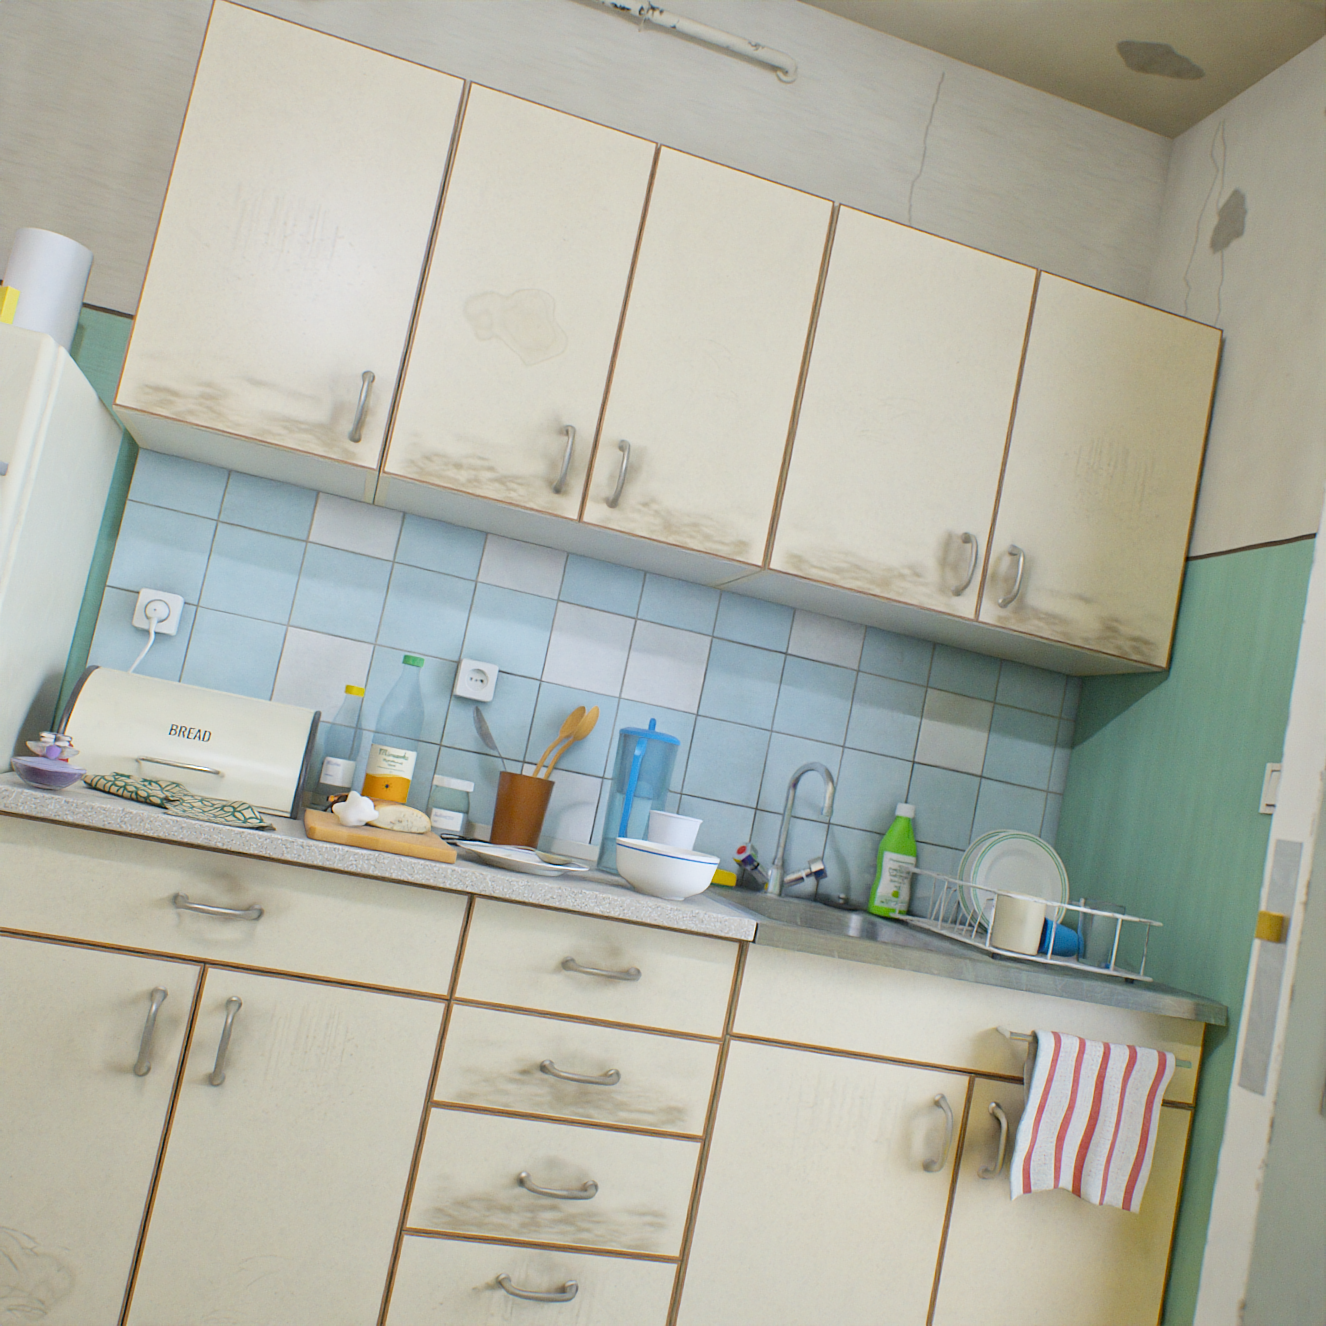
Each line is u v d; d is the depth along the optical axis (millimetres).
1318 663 873
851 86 2548
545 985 1761
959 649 2550
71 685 2138
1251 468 2255
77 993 1610
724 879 2322
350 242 1978
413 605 2278
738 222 2144
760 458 2138
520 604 2327
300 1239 1667
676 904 1802
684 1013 1810
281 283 1949
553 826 2327
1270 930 849
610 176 2090
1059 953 2175
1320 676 869
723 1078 1821
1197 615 2310
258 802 1913
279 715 2009
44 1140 1594
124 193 2189
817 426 2166
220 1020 1652
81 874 1616
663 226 2110
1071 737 2607
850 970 1877
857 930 2342
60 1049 1602
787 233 2166
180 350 1908
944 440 2226
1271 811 2015
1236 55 2423
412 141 2009
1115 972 2045
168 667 2168
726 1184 1817
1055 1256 1945
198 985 1646
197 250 1920
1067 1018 1966
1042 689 2594
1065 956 2196
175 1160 1631
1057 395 2287
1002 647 2437
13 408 1580
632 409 2084
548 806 2210
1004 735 2568
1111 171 2695
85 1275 1600
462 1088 1727
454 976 1748
